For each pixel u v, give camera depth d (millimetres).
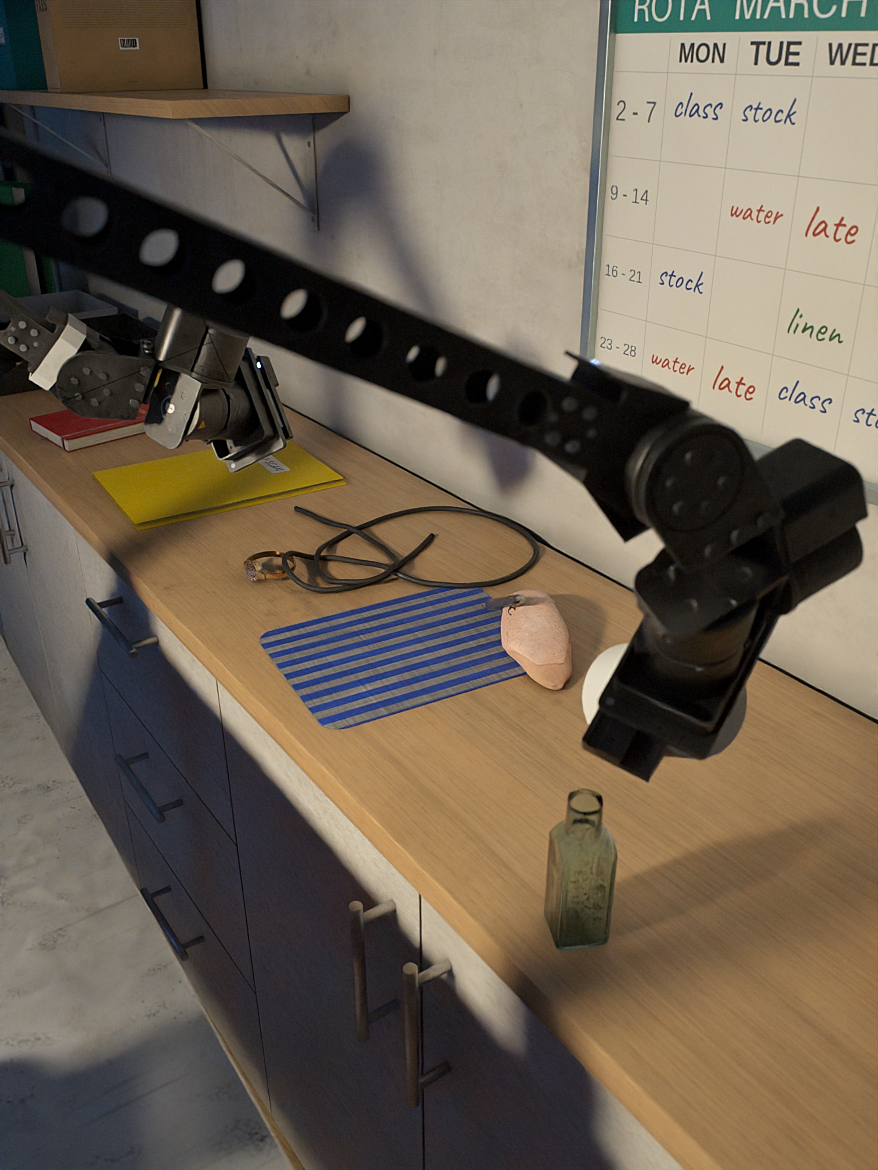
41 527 1682
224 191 1844
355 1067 1103
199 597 1197
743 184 937
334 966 1068
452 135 1274
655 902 766
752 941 731
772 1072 635
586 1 1039
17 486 1756
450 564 1272
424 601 1184
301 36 1496
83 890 727
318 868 1025
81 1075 593
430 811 859
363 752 932
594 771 906
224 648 1094
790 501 499
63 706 1962
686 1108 613
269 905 1199
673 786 887
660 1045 654
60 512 1485
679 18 943
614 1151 694
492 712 988
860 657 983
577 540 1290
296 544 1325
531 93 1140
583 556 1288
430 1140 978
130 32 1676
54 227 336
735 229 958
